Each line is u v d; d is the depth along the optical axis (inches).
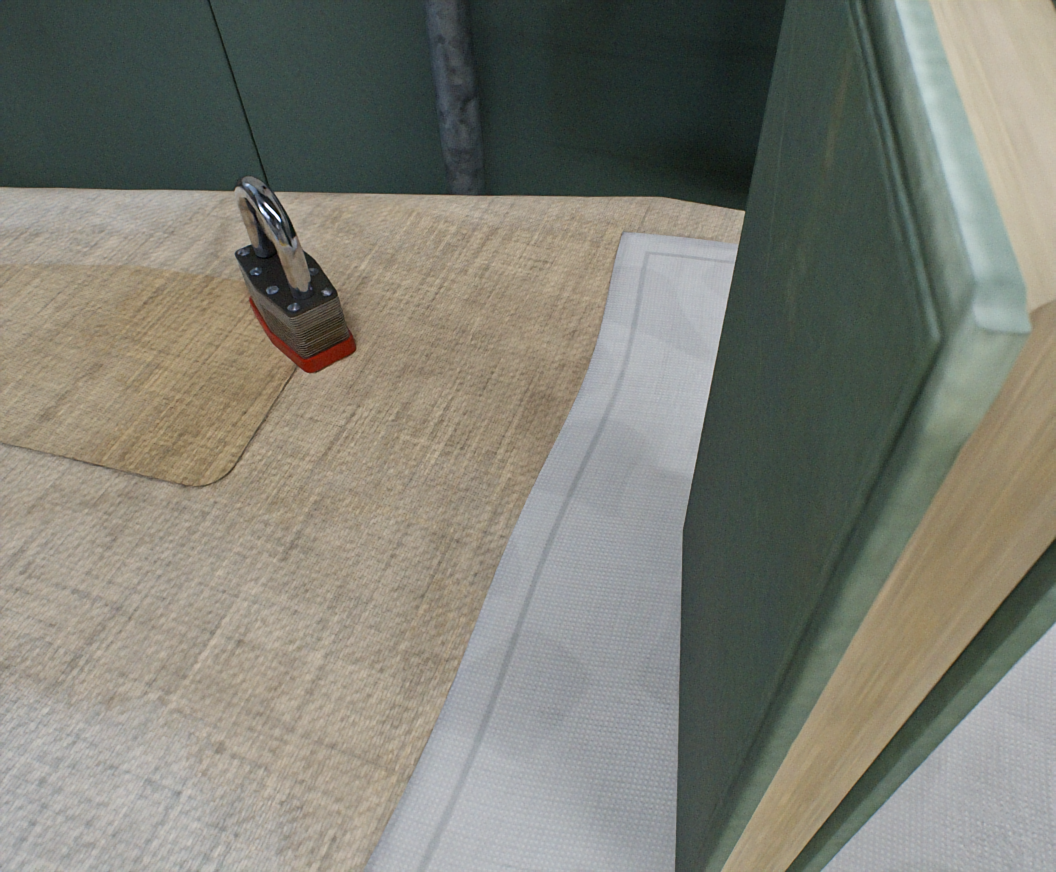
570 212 16.19
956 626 3.60
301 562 11.36
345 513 11.85
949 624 3.63
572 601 10.79
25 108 29.24
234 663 10.47
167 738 9.91
